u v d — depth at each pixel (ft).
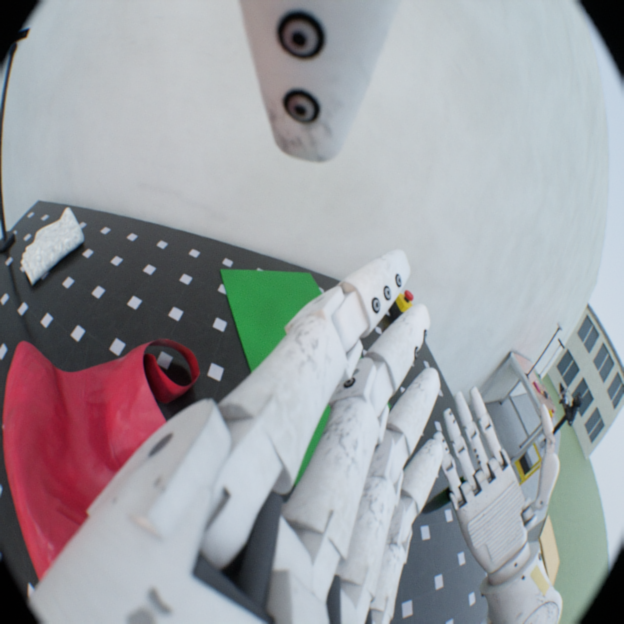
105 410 0.653
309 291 2.055
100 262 1.147
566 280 4.932
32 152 0.795
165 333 1.141
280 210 2.206
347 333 0.179
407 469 0.235
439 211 2.534
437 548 0.927
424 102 1.768
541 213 2.843
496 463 0.559
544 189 2.521
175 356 1.092
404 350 0.227
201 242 1.829
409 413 0.224
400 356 0.222
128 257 1.317
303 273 2.212
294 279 2.072
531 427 9.781
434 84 1.652
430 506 1.125
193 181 1.838
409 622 0.595
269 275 1.938
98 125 1.182
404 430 0.213
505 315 4.445
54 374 0.529
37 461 0.260
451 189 2.380
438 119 1.877
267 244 2.378
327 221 2.373
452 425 0.696
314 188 2.150
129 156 1.491
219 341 1.300
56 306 0.769
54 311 0.745
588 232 3.791
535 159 2.165
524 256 3.413
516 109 1.720
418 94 1.719
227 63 1.348
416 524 1.015
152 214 1.873
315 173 2.068
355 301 0.192
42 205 1.007
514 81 1.479
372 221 2.468
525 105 1.655
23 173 0.809
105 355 0.854
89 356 0.789
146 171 1.633
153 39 0.990
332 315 0.174
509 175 2.327
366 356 0.234
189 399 0.992
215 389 1.098
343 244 2.564
